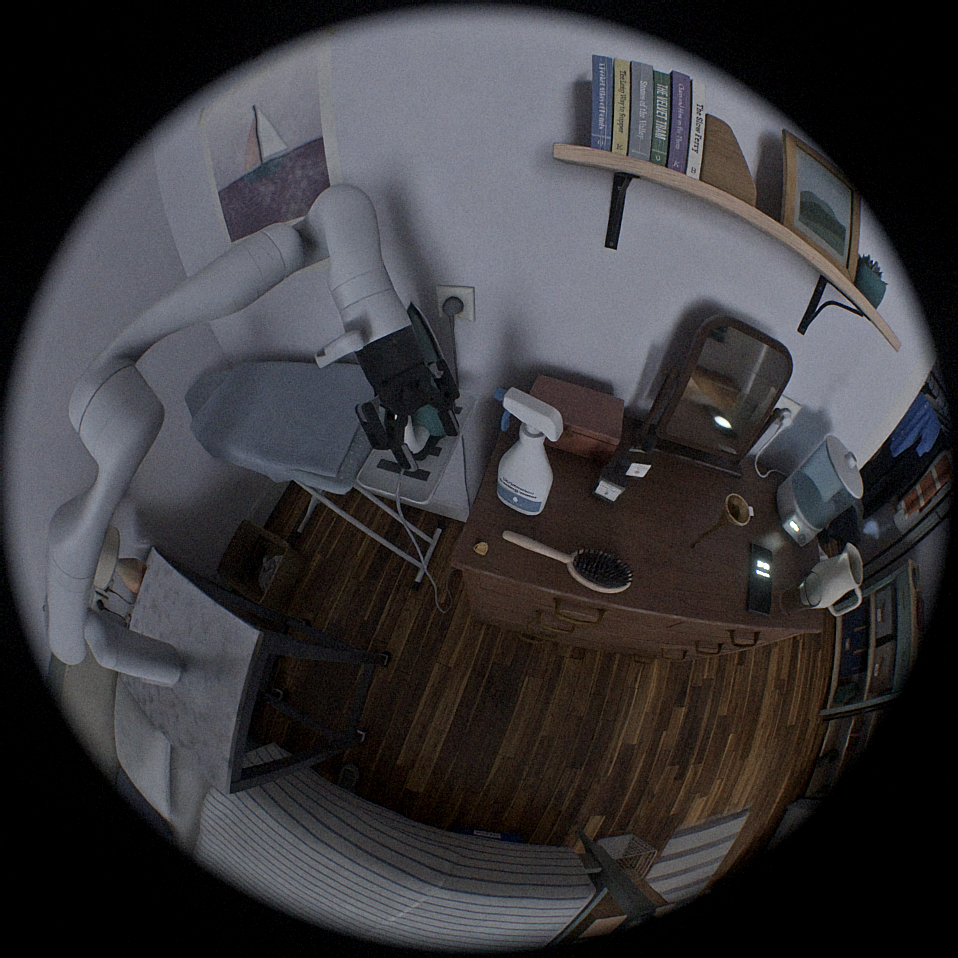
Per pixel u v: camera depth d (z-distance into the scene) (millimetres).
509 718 999
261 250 191
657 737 866
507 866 364
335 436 643
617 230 374
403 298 631
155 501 796
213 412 732
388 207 443
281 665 1089
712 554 478
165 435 803
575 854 414
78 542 110
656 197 295
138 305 485
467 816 729
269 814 333
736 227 261
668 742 839
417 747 927
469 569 497
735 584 439
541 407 367
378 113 252
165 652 316
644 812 632
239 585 1185
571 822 672
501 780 836
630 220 351
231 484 1225
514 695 1054
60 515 96
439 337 701
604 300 499
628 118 142
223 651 375
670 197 283
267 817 322
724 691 918
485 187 379
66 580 93
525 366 697
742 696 872
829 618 930
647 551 494
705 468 582
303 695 1020
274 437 653
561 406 576
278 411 703
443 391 429
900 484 433
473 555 506
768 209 191
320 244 262
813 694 687
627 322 517
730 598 426
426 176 376
